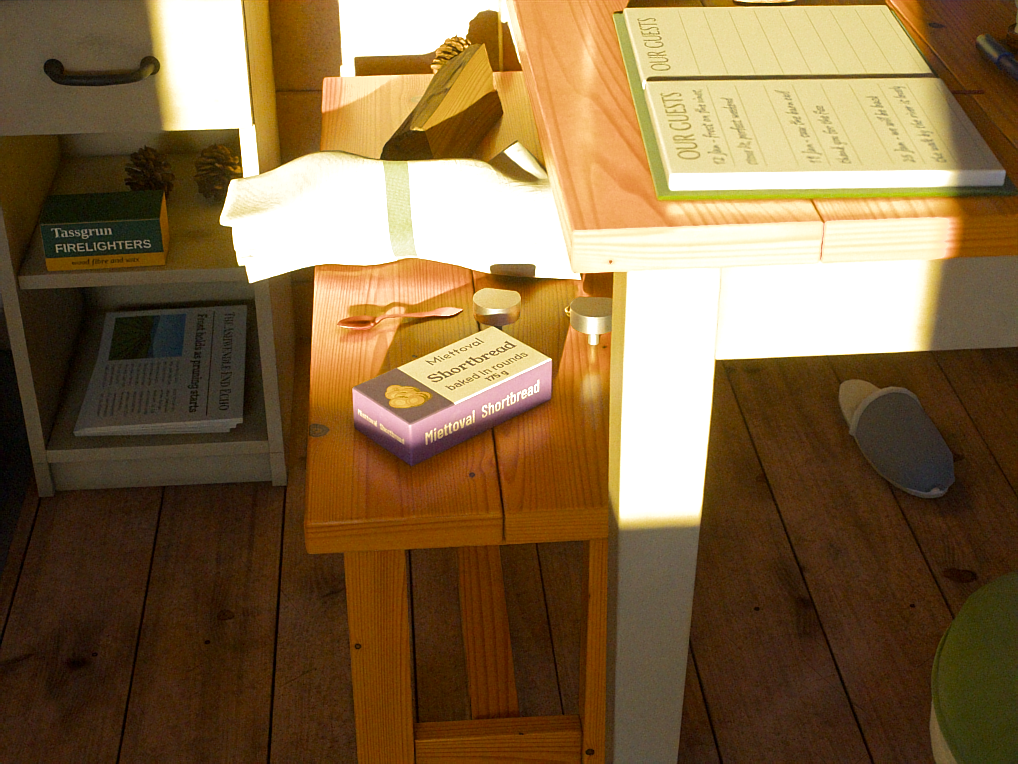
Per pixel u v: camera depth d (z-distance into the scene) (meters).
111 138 2.163
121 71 1.733
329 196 1.515
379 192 1.531
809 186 1.000
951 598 1.859
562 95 1.142
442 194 1.530
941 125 1.059
